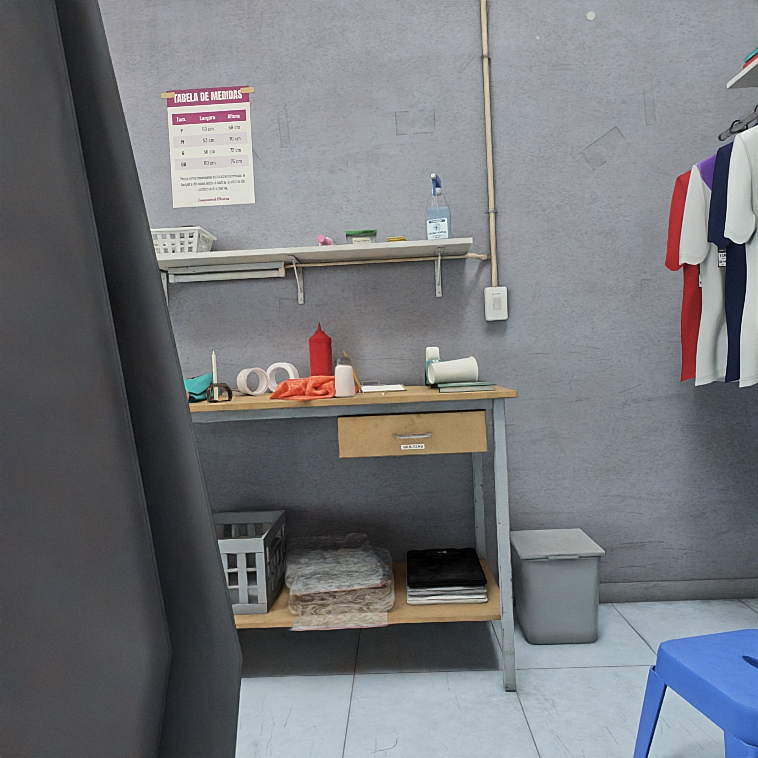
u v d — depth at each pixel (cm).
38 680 14.4
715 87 212.6
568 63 214.1
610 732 144.8
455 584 176.3
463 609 171.6
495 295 214.4
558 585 187.9
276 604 181.8
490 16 214.4
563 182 215.6
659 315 216.1
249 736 150.1
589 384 217.8
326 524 222.9
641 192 214.8
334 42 216.6
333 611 174.6
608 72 213.7
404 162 217.3
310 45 217.0
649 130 213.9
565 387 218.2
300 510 223.1
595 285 216.5
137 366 15.8
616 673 171.2
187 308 221.9
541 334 217.8
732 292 171.3
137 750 14.4
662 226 215.0
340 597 184.8
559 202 215.9
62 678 14.4
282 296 220.5
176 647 16.1
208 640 16.1
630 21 212.9
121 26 219.1
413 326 219.3
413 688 168.5
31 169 14.1
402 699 163.3
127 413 14.4
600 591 219.5
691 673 114.3
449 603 176.2
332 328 220.3
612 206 215.3
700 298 195.5
